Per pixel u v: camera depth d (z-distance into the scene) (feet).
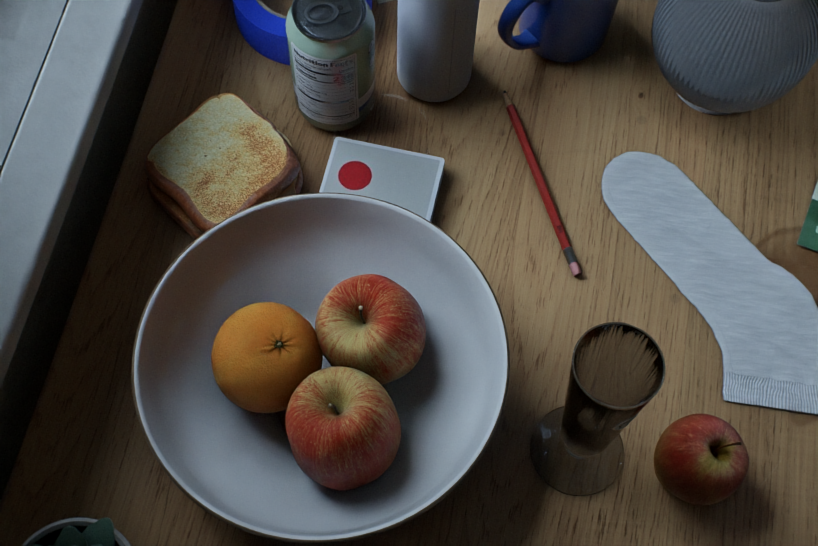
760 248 3.021
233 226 2.726
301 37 2.816
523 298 2.950
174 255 2.984
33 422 2.794
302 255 2.832
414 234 2.756
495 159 3.121
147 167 2.946
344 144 3.067
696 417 2.633
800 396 2.842
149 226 3.018
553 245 3.015
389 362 2.598
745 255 3.001
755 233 3.039
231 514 2.451
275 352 2.569
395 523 2.418
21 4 2.811
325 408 2.535
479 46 3.275
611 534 2.701
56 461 2.753
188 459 2.576
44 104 2.695
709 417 2.632
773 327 2.918
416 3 2.840
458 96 3.204
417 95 3.174
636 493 2.743
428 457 2.637
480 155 3.126
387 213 2.750
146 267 2.968
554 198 3.074
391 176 3.029
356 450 2.477
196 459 2.594
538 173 3.078
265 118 2.991
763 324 2.921
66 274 3.144
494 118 3.176
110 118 3.260
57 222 2.609
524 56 3.264
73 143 2.654
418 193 3.009
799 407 2.830
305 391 2.536
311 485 2.643
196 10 3.309
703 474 2.569
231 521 2.415
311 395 2.531
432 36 2.927
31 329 2.976
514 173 3.104
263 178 2.937
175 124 3.150
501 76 3.234
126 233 3.008
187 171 2.938
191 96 3.188
